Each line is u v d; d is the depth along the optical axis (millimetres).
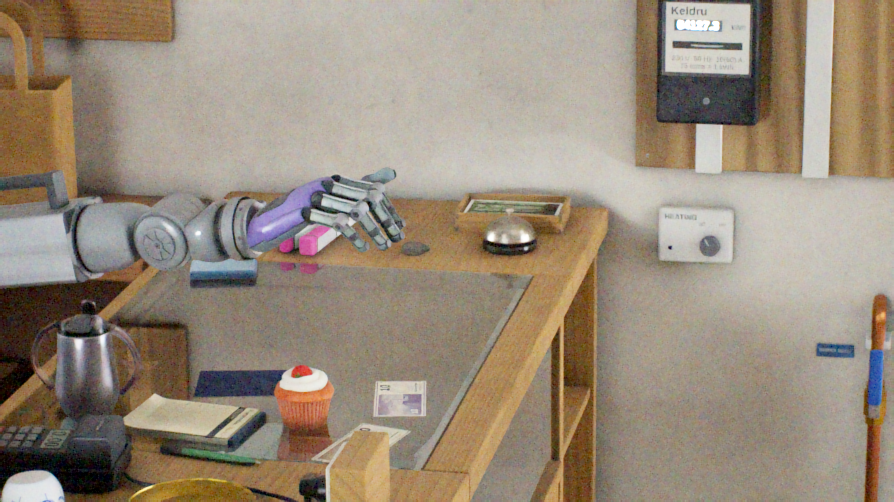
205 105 4208
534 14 4046
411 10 4087
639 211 4104
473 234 3956
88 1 4175
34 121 3992
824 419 4141
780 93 3981
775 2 3941
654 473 4231
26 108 3987
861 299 4069
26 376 4410
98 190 4294
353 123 4163
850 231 4040
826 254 4060
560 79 4068
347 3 4106
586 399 4120
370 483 2790
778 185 4043
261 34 4152
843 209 4032
